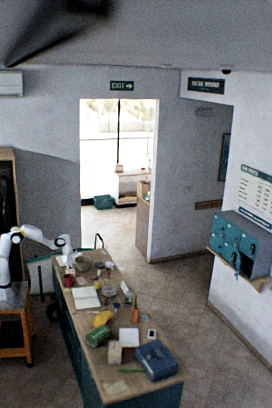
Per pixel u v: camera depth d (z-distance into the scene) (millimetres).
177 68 4393
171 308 4286
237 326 3785
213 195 5319
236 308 3784
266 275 3221
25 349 3229
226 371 3302
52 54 2149
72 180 4401
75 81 3988
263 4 521
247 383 3149
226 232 3452
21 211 4290
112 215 7088
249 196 3411
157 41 1219
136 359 2295
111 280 3222
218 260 4060
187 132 4772
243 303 3656
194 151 4920
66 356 3455
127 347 2390
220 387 3111
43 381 3126
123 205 7498
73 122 4151
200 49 1441
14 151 4008
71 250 3171
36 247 4532
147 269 5162
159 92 4419
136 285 4755
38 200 4324
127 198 7469
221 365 3381
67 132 4166
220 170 5179
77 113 4130
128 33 1021
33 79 3807
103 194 8285
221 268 4013
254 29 783
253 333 3519
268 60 1747
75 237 4694
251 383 3147
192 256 5571
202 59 2143
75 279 3213
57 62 3539
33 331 3622
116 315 2742
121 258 5451
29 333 3448
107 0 462
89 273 3322
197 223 5391
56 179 4319
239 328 3751
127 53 1942
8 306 3010
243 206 3535
